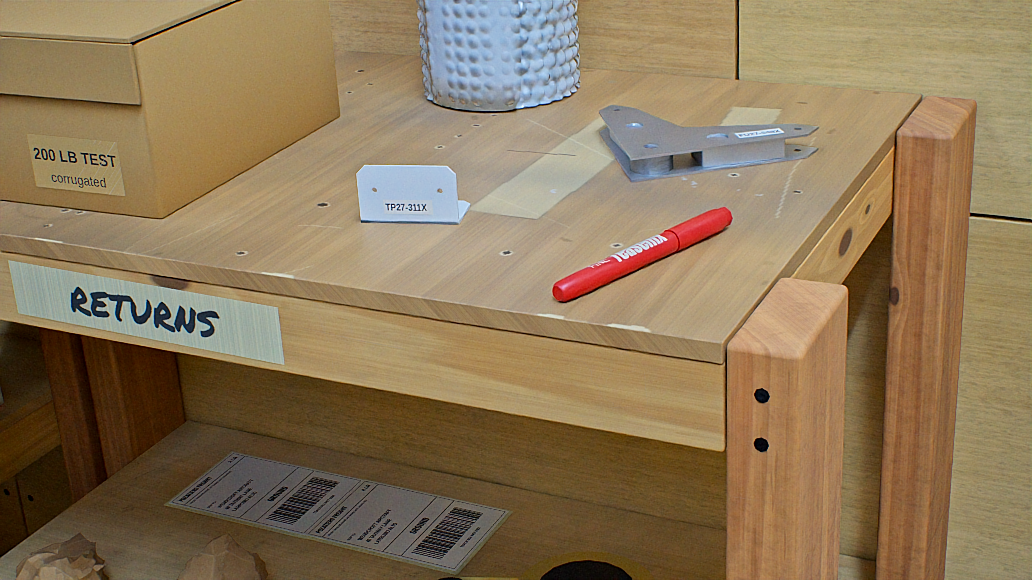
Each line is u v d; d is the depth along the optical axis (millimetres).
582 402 786
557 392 790
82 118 929
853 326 1189
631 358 762
